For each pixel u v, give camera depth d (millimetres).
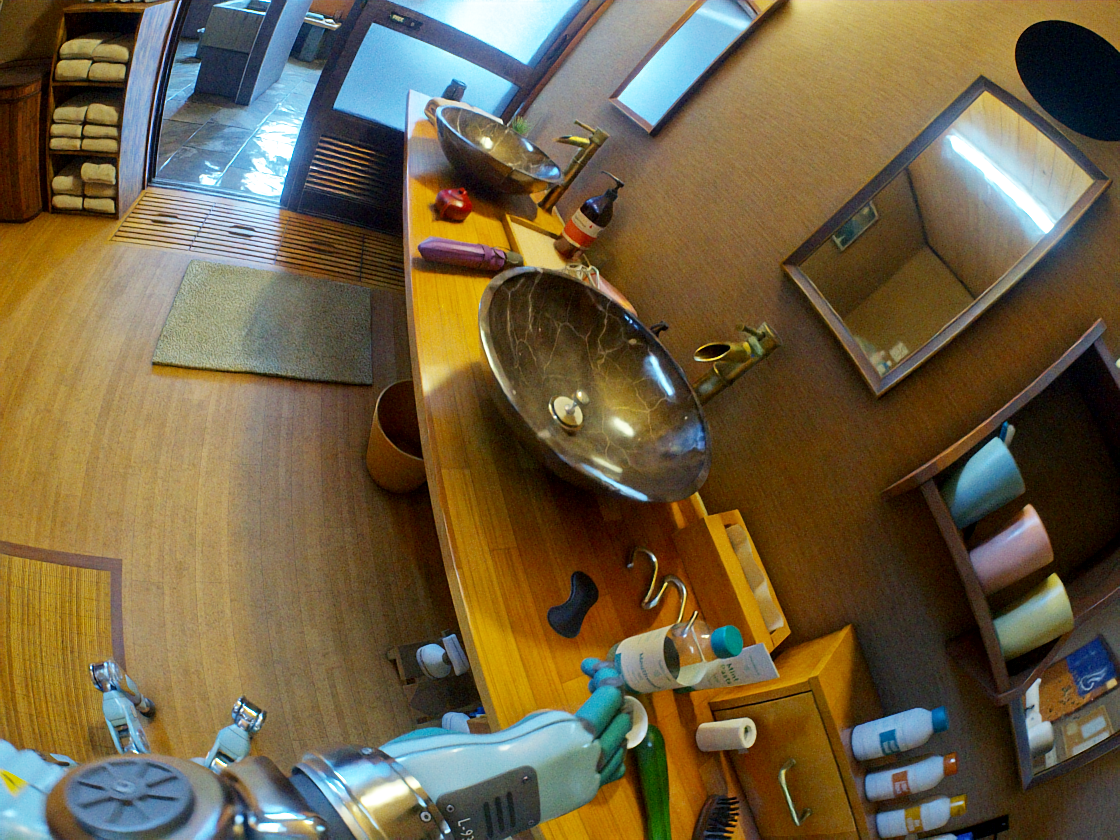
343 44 1020
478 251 729
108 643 398
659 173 937
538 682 391
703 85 836
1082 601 200
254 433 970
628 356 749
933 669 407
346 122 1292
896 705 434
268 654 690
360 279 1591
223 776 55
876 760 359
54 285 548
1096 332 208
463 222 857
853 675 444
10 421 345
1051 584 209
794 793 363
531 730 126
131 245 848
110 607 447
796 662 496
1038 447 344
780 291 694
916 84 446
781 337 690
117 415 661
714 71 805
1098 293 256
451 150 856
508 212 1033
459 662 685
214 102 1476
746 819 388
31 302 458
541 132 1410
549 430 596
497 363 441
